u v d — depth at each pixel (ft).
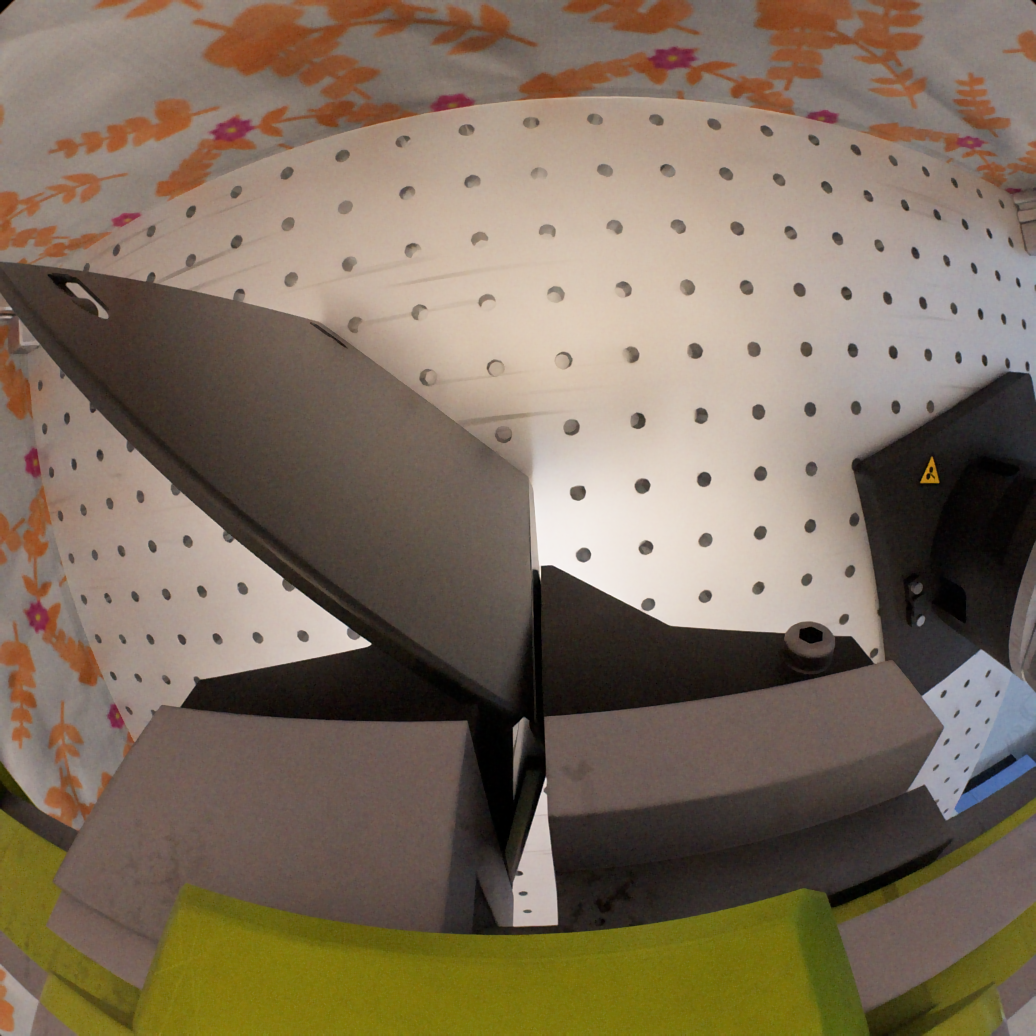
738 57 0.355
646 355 0.581
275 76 0.324
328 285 0.556
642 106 0.485
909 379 0.575
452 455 0.431
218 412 0.188
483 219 0.536
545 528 0.640
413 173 0.517
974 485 0.526
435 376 0.627
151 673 0.717
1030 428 0.535
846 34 0.246
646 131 0.497
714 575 0.656
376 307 0.565
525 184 0.523
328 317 0.567
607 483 0.624
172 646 0.699
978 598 0.484
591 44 0.360
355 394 0.379
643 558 0.650
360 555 0.181
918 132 0.403
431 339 0.577
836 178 0.498
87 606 0.685
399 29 0.301
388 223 0.535
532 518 0.455
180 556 0.654
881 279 0.537
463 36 0.332
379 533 0.207
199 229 0.524
